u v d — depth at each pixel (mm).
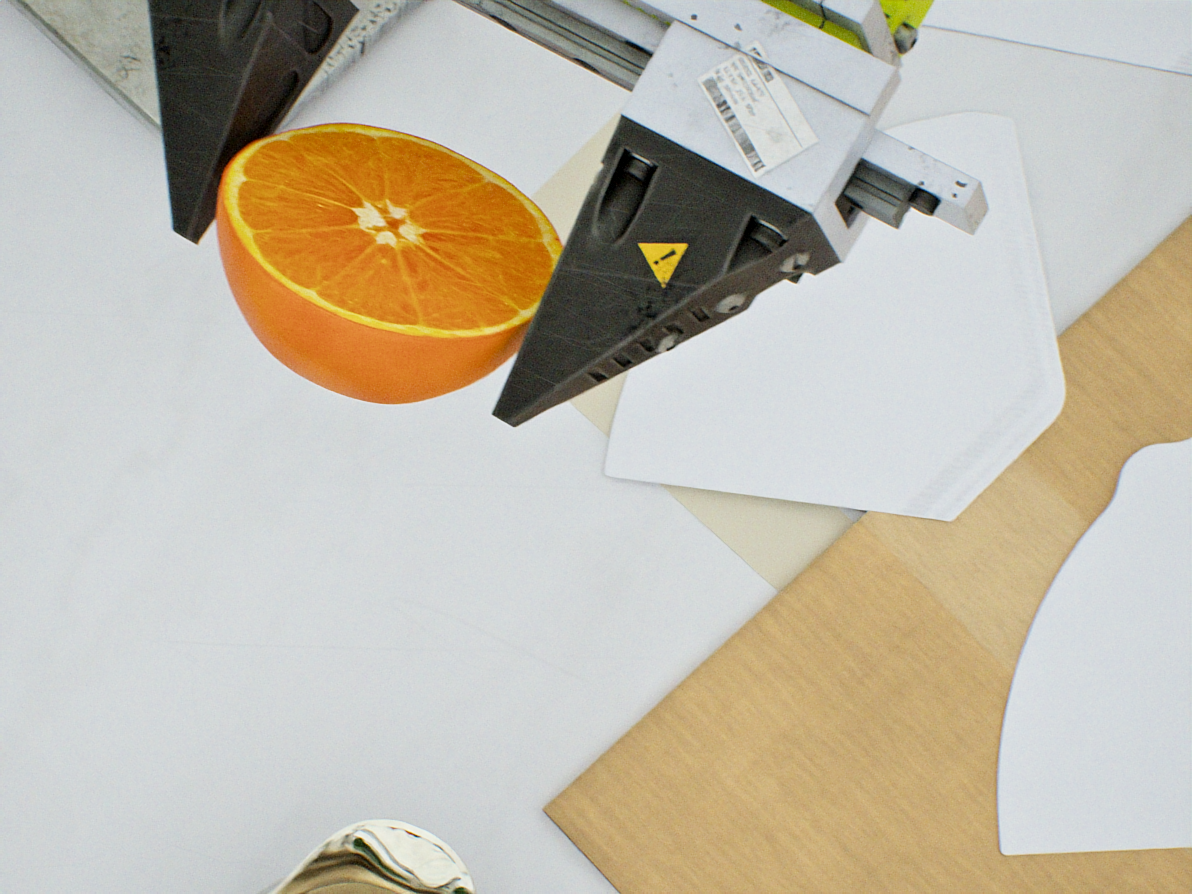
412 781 639
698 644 653
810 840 636
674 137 431
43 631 644
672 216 435
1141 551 659
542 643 650
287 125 685
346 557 653
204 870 629
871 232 682
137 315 668
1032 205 692
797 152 424
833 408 668
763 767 640
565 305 448
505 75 693
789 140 425
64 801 632
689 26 434
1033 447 668
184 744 638
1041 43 704
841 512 664
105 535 651
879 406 668
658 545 659
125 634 645
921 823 639
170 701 641
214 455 659
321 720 641
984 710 648
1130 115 701
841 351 672
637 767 638
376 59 692
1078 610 654
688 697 644
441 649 648
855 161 430
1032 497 664
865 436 666
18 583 647
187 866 629
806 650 649
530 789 640
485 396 667
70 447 657
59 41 678
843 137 423
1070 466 667
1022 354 674
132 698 640
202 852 631
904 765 642
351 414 664
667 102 433
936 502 661
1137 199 694
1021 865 637
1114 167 696
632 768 638
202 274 672
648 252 438
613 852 632
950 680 649
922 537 659
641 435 665
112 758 636
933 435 667
